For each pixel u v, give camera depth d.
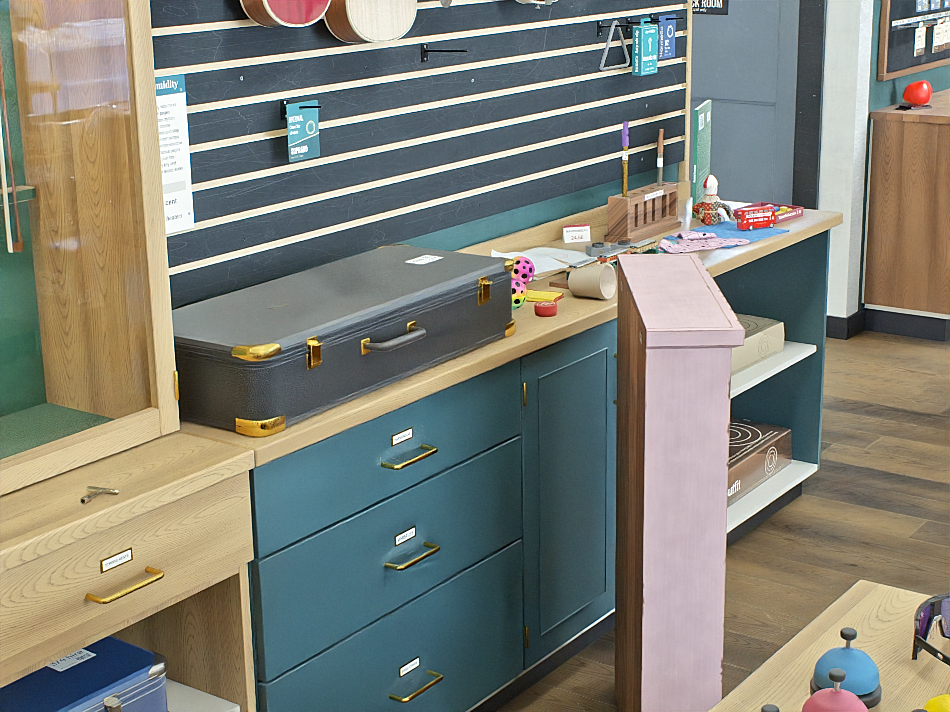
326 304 2.918
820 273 4.556
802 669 1.888
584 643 3.807
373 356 2.895
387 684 3.049
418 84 3.651
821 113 6.256
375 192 3.581
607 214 4.396
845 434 5.295
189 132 3.088
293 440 2.700
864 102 6.240
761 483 4.551
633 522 3.080
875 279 6.456
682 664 2.955
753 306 4.706
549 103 4.107
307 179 3.388
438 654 3.176
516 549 3.359
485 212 3.944
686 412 2.820
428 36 3.677
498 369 3.202
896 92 6.498
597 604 3.684
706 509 2.871
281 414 2.702
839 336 6.429
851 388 5.788
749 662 3.729
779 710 1.632
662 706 2.979
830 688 1.733
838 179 6.289
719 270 3.918
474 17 3.788
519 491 3.335
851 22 6.109
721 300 2.962
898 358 6.152
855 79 6.153
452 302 3.083
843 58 6.161
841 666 1.790
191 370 2.727
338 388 2.823
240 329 2.756
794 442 4.732
